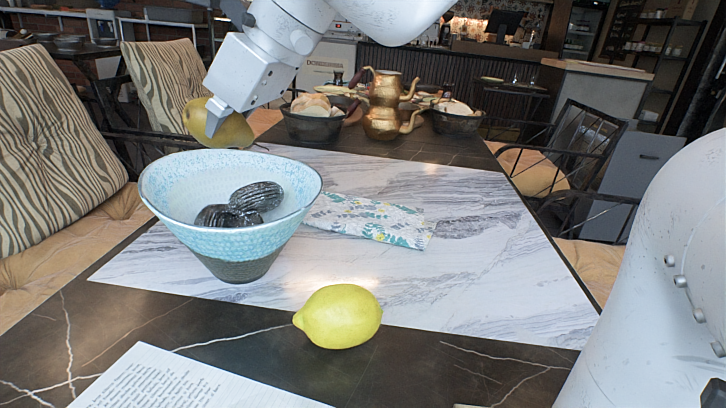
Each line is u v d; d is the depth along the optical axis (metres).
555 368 0.430
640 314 0.193
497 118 2.354
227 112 0.375
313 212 0.699
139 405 0.339
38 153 0.988
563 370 0.428
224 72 0.350
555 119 2.494
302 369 0.395
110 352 0.387
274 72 0.372
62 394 0.339
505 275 0.591
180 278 0.505
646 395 0.185
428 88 2.075
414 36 0.307
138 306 0.451
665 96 4.061
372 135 1.209
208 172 0.542
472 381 0.403
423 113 1.680
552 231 2.371
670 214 0.172
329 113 1.046
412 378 0.399
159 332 0.419
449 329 0.470
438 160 1.087
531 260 0.639
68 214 0.999
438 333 0.463
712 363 0.174
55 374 0.357
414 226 0.690
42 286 0.811
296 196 0.532
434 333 0.462
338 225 0.653
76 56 2.347
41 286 0.811
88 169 1.088
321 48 3.933
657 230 0.184
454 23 5.884
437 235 0.685
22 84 0.956
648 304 0.192
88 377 0.358
